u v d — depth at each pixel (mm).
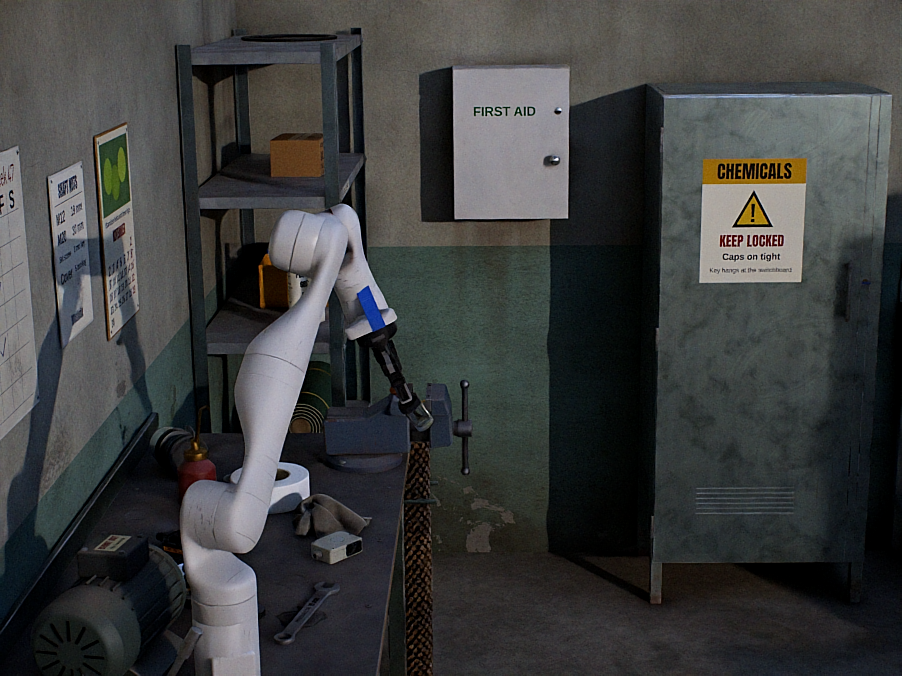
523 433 4923
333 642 2331
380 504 2924
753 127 4220
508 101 4501
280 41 4145
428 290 4806
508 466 4952
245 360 2092
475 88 4493
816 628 4431
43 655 2107
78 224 2758
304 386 4418
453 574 4848
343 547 2649
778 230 4293
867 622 4468
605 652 4291
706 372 4401
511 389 4885
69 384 2718
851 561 4545
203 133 4051
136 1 3268
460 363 4865
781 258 4313
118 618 2108
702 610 4562
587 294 4803
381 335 2545
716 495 4497
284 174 4117
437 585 4764
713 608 4575
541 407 4900
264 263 4337
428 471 3653
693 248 4309
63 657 2100
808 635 4386
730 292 4340
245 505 2000
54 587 2548
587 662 4231
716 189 4265
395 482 3047
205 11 4092
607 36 4599
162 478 3084
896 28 4582
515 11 4583
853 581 4587
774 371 4398
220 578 2033
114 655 2089
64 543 2611
